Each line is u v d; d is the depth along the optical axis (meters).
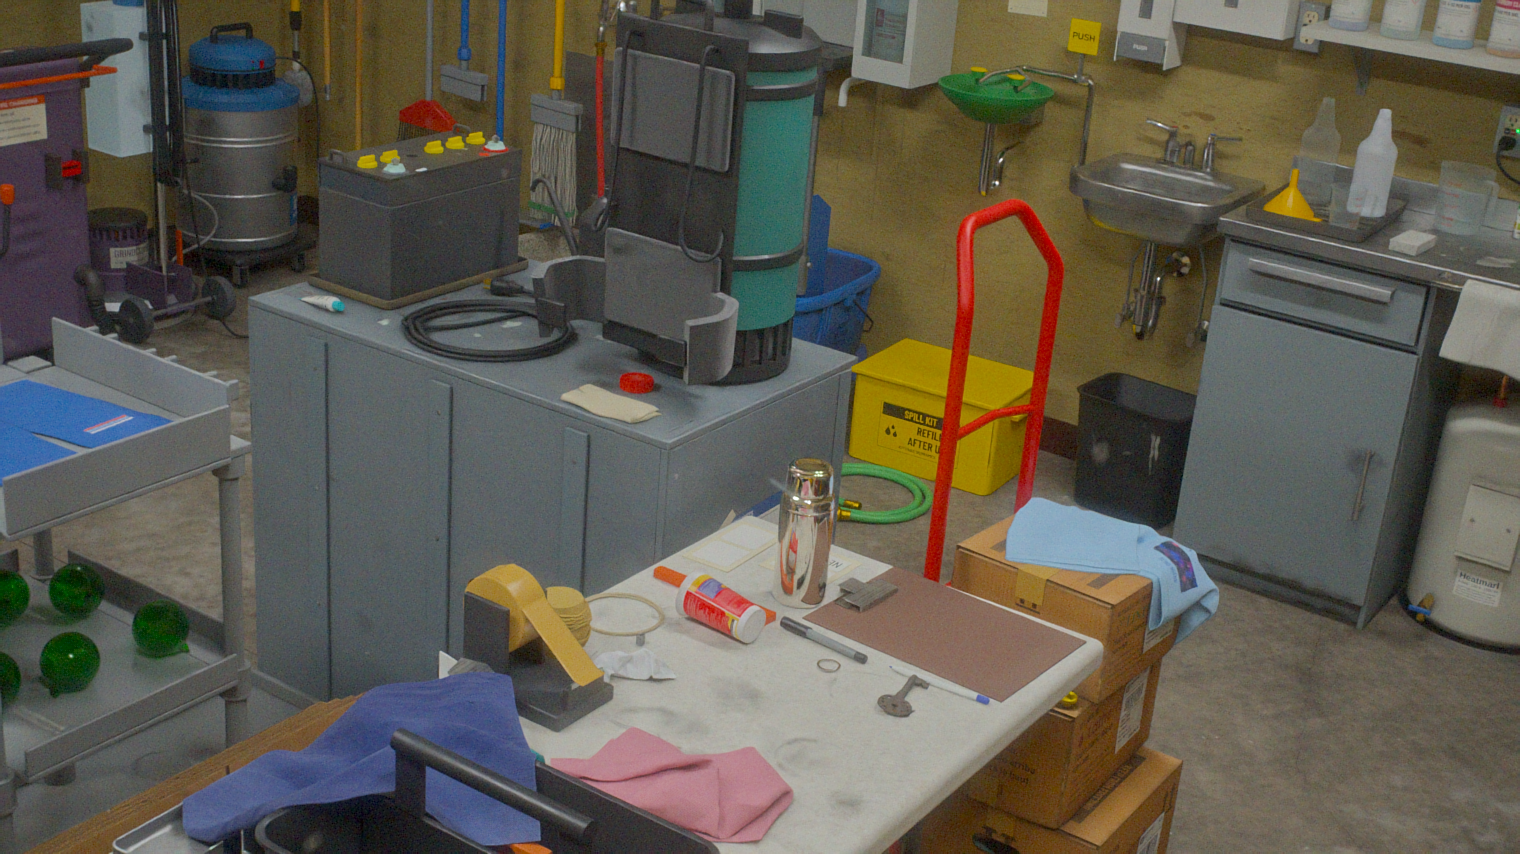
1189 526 4.529
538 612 2.326
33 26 5.581
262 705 3.339
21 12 5.536
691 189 2.876
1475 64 4.084
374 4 6.227
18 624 2.788
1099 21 4.819
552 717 2.286
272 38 6.343
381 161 3.255
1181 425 4.678
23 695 2.608
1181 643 4.248
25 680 2.645
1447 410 4.491
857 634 2.580
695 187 2.870
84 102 5.800
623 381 2.958
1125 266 4.962
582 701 2.318
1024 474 3.135
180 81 5.319
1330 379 4.232
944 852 3.059
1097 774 2.998
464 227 3.342
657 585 2.674
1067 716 2.843
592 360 3.080
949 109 5.130
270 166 5.900
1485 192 4.232
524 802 1.823
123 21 5.228
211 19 6.112
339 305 3.178
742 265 2.941
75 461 2.349
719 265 2.871
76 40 5.716
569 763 2.225
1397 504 4.322
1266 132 4.652
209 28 6.115
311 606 3.354
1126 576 2.904
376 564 3.234
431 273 3.303
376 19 6.240
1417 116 4.437
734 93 2.783
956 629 2.616
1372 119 4.498
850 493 4.875
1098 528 3.028
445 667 2.346
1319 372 4.242
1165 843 3.190
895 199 5.303
